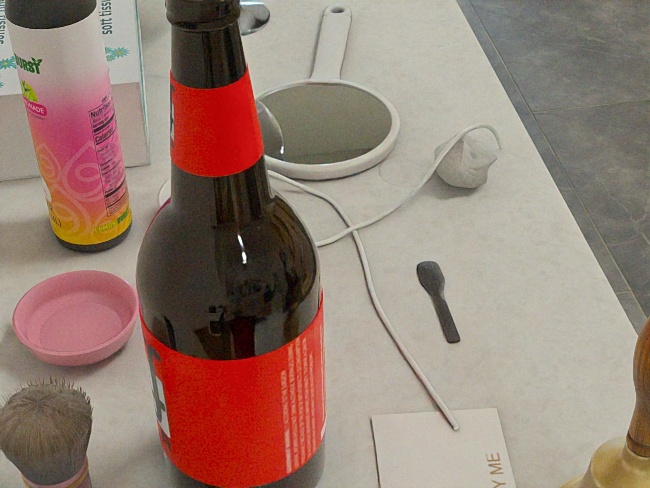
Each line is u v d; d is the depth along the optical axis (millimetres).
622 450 539
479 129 862
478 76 921
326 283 730
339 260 747
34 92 681
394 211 786
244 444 542
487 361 673
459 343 685
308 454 572
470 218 779
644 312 2021
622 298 2050
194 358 509
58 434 553
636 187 2304
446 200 795
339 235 760
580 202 2270
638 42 2752
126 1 882
